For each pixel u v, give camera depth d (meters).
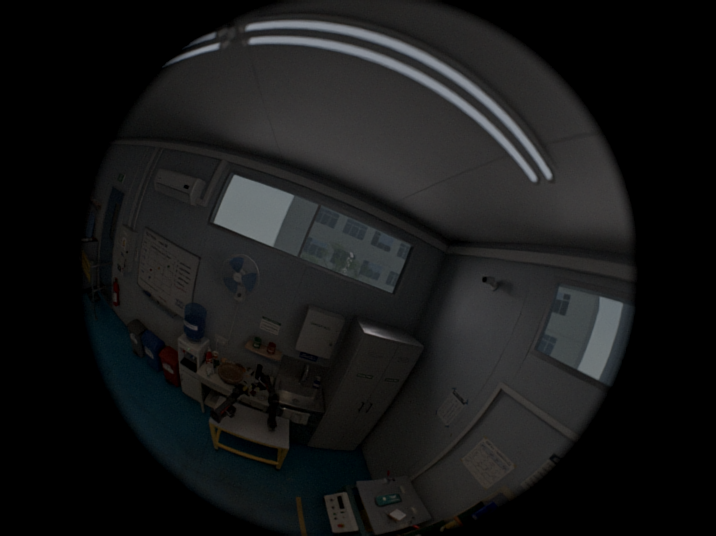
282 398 1.700
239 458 0.983
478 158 0.661
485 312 1.354
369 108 0.645
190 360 1.439
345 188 1.849
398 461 1.241
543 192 0.551
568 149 0.246
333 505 0.587
